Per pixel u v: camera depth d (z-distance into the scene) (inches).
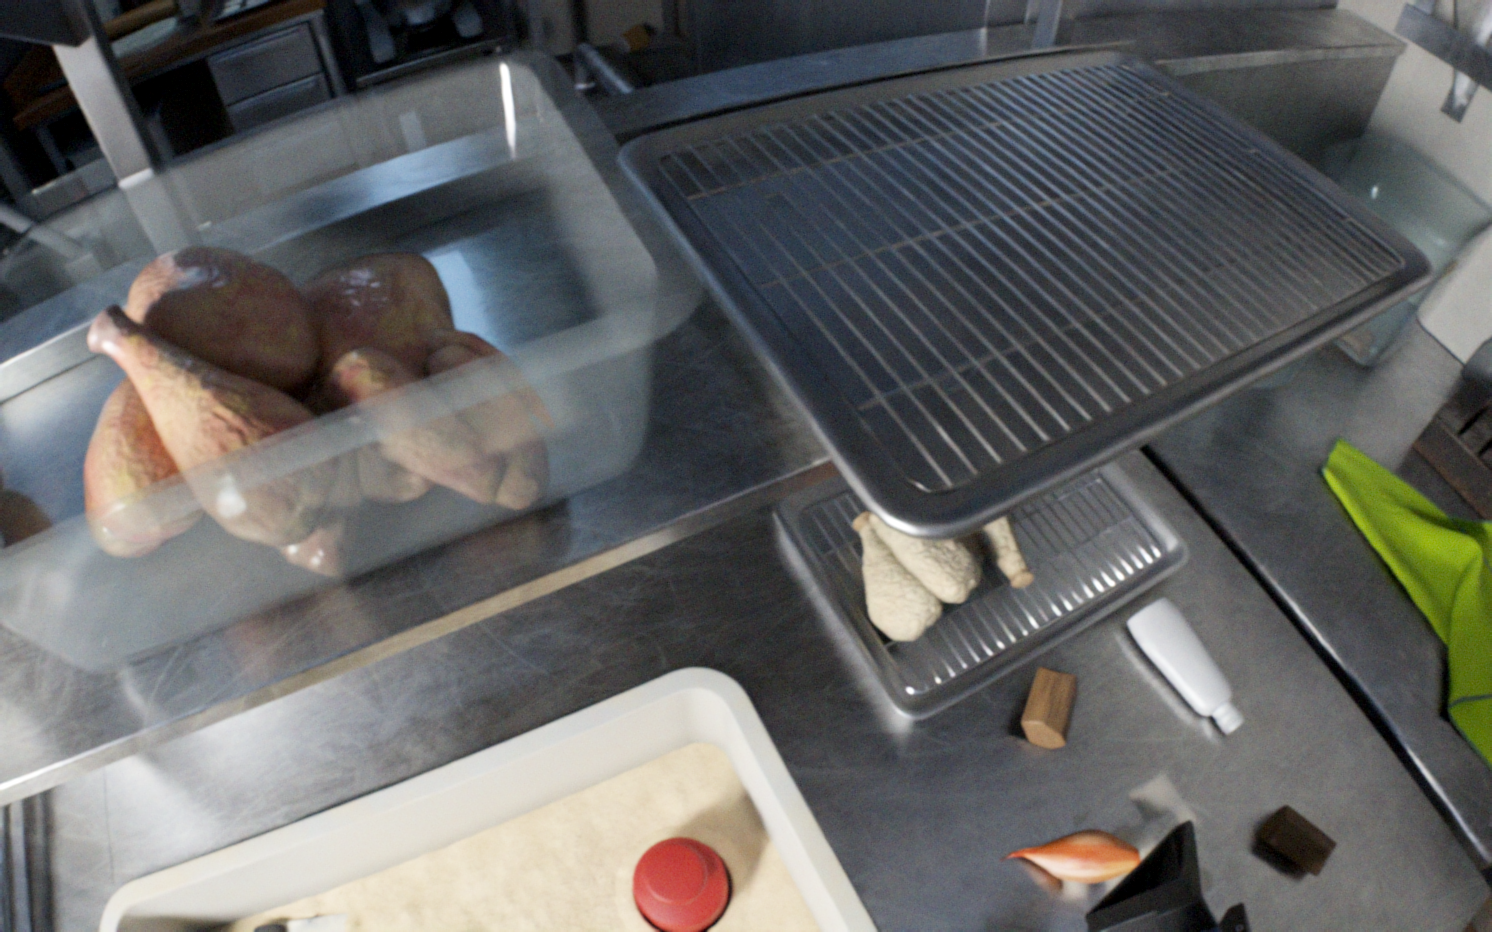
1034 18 28.03
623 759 26.82
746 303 15.93
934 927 20.94
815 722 25.04
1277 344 15.54
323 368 12.83
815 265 16.73
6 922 17.61
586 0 116.74
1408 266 17.01
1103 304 14.94
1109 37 27.29
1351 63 32.06
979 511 11.66
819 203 16.81
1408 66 33.32
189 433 9.72
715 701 25.27
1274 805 22.58
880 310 15.84
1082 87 21.18
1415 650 25.79
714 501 13.01
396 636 11.48
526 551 12.38
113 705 10.32
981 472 12.37
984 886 21.65
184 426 9.74
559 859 25.79
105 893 19.82
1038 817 22.91
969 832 22.71
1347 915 19.97
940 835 22.68
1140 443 12.63
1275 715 24.59
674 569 28.58
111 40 73.56
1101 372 13.69
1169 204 17.37
